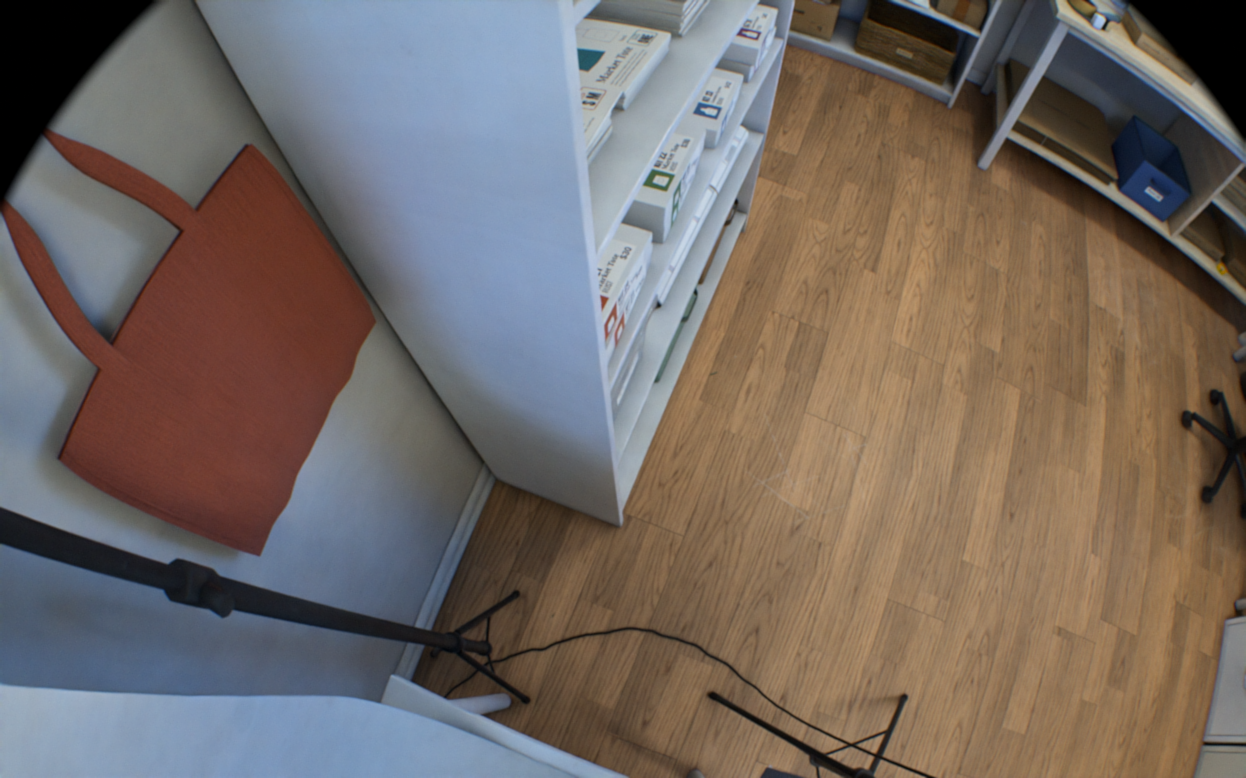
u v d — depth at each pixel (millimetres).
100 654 528
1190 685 1566
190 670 719
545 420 1084
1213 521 1698
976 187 1992
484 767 866
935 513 1700
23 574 390
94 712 305
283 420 694
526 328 765
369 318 812
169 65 328
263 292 568
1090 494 1716
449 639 1197
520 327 768
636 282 905
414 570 1452
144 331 429
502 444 1343
